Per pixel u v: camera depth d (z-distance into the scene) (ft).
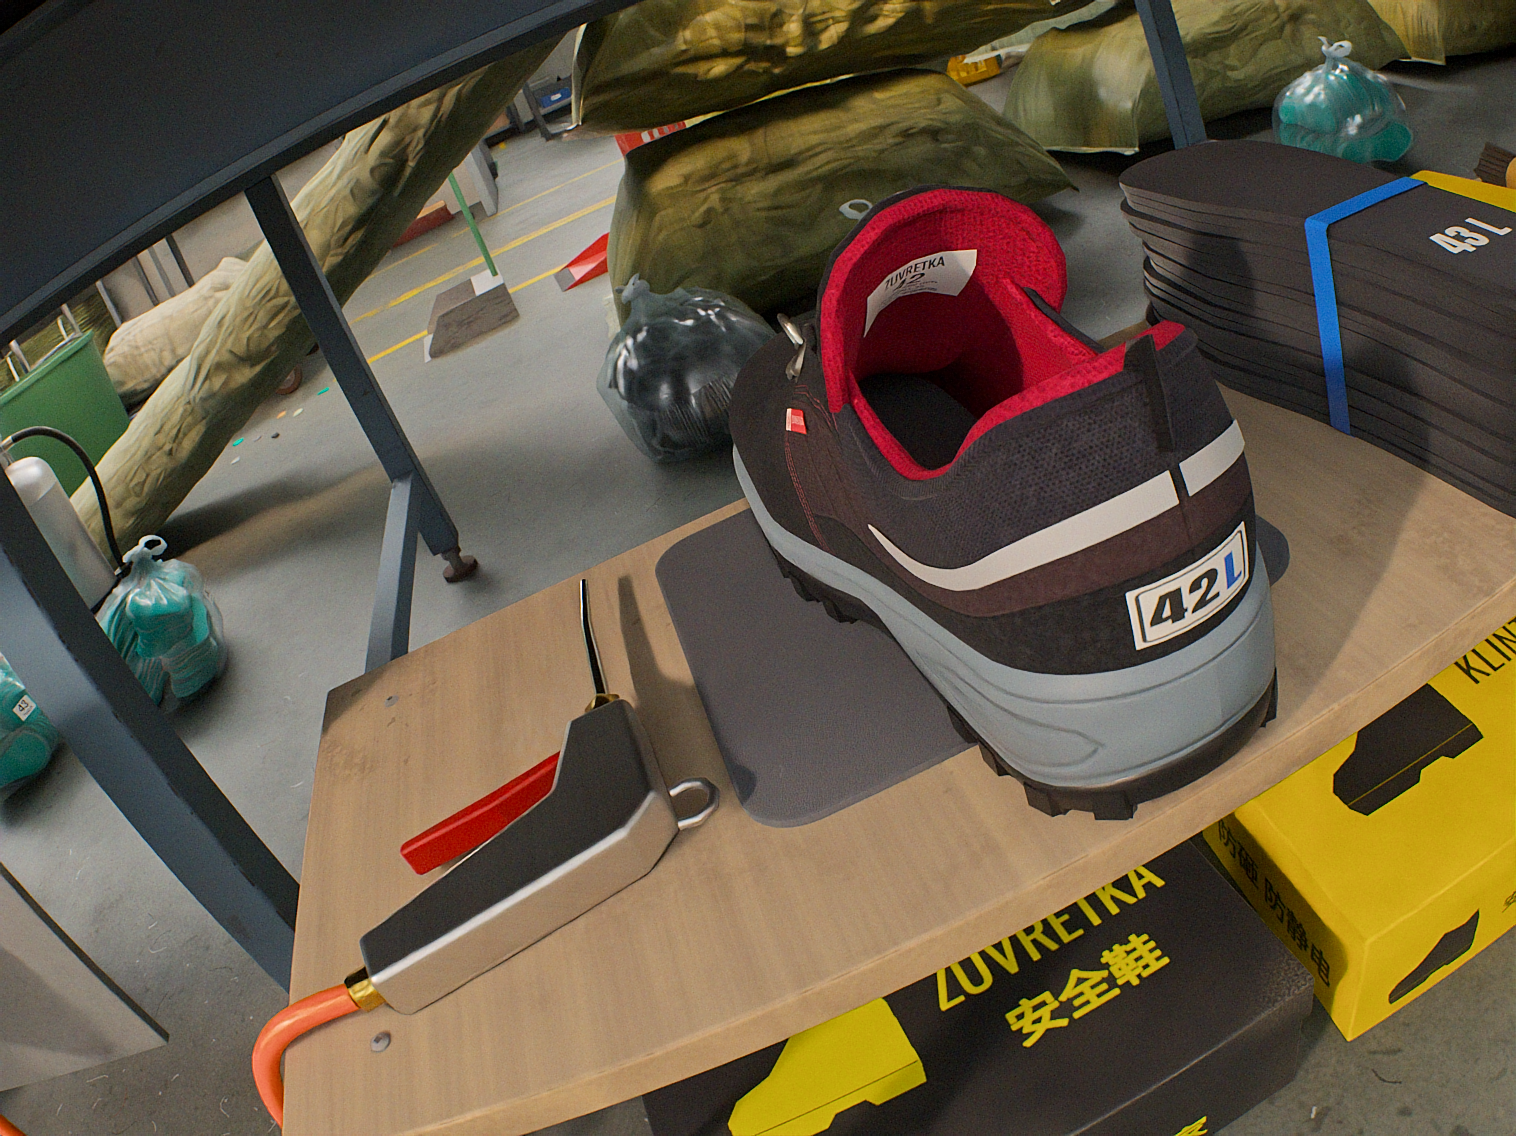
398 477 4.379
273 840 3.446
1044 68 6.707
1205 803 0.907
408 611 3.441
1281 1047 1.513
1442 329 0.989
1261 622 0.810
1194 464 0.718
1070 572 0.750
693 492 4.543
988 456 0.758
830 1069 1.638
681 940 0.975
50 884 3.692
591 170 14.463
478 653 1.573
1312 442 1.265
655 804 1.066
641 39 5.163
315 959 1.106
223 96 1.253
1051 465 0.727
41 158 1.198
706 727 1.241
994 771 0.987
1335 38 5.993
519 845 1.059
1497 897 1.530
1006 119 5.754
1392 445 1.170
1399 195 1.112
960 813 0.992
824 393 0.994
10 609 1.313
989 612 0.820
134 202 1.276
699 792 1.149
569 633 1.528
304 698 4.257
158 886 3.428
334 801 1.371
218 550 6.432
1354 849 1.580
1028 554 0.758
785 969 0.905
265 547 6.081
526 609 1.634
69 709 1.406
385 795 1.343
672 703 1.303
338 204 5.229
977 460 0.765
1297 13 5.965
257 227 15.728
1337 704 0.910
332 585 5.163
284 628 4.948
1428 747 1.674
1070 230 5.700
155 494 6.262
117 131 1.223
